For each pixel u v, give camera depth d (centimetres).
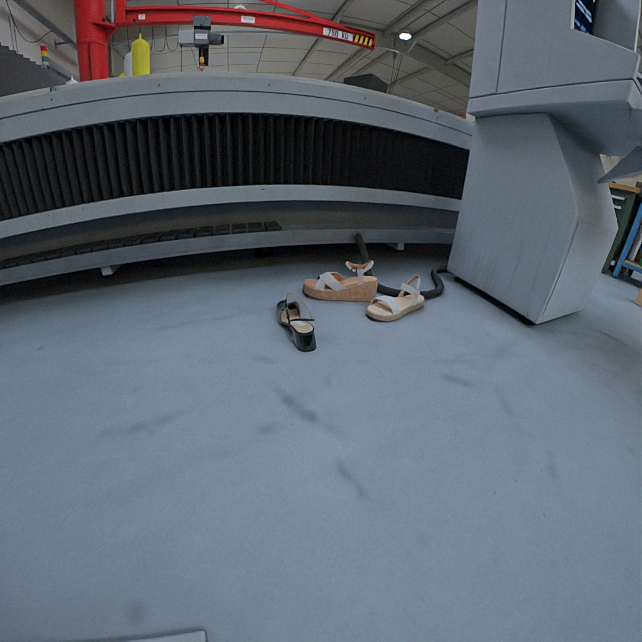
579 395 49.4
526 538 25.3
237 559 24.5
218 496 31.5
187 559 23.4
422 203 122.3
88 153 66.2
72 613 14.7
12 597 13.5
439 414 46.9
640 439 35.8
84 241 87.7
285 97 79.5
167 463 34.6
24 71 94.9
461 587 21.5
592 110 42.7
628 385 51.2
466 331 74.4
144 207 83.0
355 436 42.6
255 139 88.7
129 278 99.2
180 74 64.8
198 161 84.3
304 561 25.1
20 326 61.4
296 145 94.7
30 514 21.8
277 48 609.1
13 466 26.5
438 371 58.2
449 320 79.9
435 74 709.4
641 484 27.7
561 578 19.8
